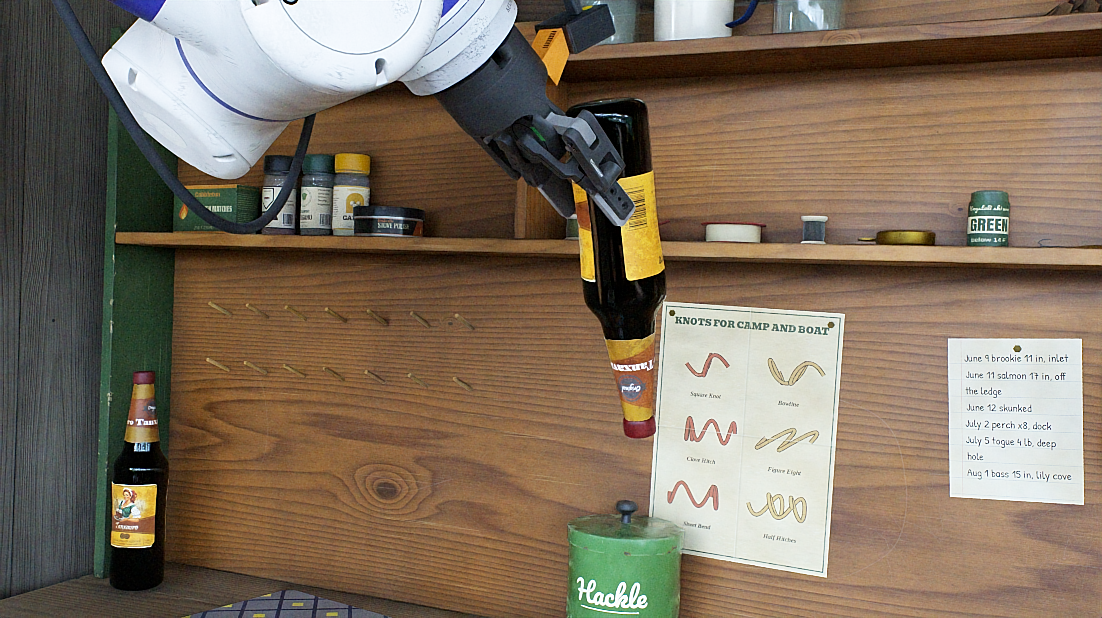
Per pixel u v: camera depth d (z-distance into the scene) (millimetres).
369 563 1360
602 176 749
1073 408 1034
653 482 1206
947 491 1081
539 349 1263
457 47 684
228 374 1451
